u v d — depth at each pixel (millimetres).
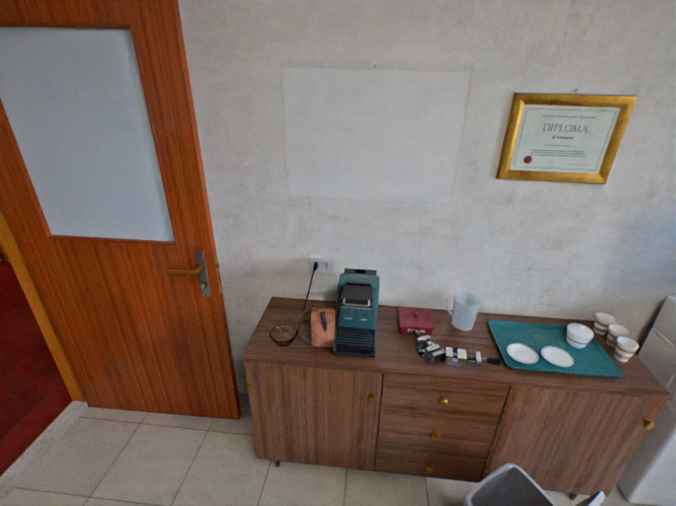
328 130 1439
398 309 1654
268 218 1639
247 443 1942
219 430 2009
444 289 1714
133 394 2036
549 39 1232
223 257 1756
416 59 1298
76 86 1324
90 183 1494
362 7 1244
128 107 1343
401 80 1334
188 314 1742
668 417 1497
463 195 1503
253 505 1664
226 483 1750
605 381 1342
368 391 1432
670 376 1501
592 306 1677
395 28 1262
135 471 1793
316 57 1327
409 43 1278
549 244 1562
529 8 1200
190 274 1636
